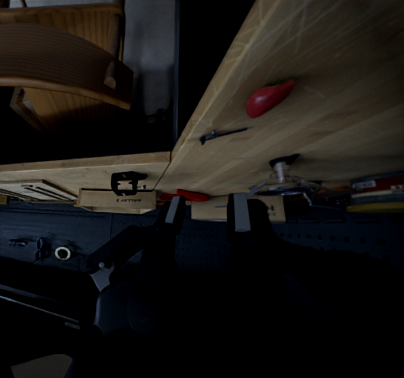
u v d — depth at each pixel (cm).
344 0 6.5
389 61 8.6
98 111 55.3
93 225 80.9
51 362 8.1
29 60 18.9
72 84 19.4
